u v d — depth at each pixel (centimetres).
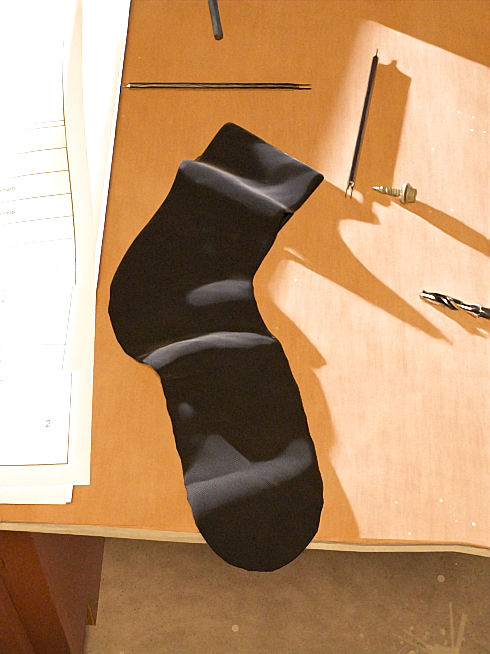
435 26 80.5
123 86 76.0
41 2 72.1
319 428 64.6
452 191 73.4
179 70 77.3
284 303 68.6
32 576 91.2
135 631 138.7
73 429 62.2
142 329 66.9
